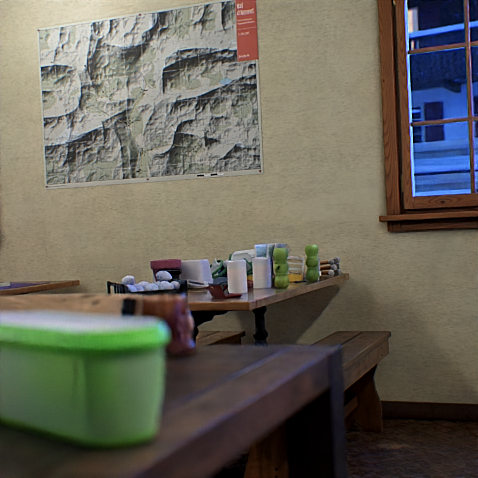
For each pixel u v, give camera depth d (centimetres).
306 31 430.2
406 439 375.3
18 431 94.5
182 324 147.1
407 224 410.6
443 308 407.9
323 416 142.7
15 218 499.9
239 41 443.6
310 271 371.9
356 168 422.2
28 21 492.9
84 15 478.7
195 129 454.3
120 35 470.1
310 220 431.8
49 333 87.7
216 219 451.4
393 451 356.7
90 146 479.0
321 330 431.1
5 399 96.4
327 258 429.0
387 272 417.7
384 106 413.2
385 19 412.0
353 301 424.5
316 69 428.7
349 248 424.5
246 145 443.6
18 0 495.1
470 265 402.7
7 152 500.8
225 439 97.3
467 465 331.9
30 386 91.6
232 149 446.6
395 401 417.3
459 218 401.4
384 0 412.0
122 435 85.1
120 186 472.9
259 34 439.7
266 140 439.7
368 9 418.0
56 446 86.8
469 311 403.4
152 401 86.8
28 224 496.6
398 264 415.5
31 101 493.6
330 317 429.1
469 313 403.5
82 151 481.1
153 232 465.8
